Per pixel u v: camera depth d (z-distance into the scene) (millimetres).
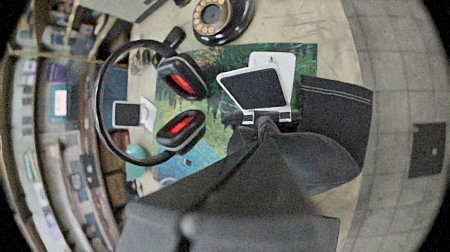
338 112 172
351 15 722
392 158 646
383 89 676
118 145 2094
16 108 763
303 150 117
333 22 164
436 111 405
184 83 251
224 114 266
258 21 225
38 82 1052
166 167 361
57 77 1319
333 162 130
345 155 133
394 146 640
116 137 2073
